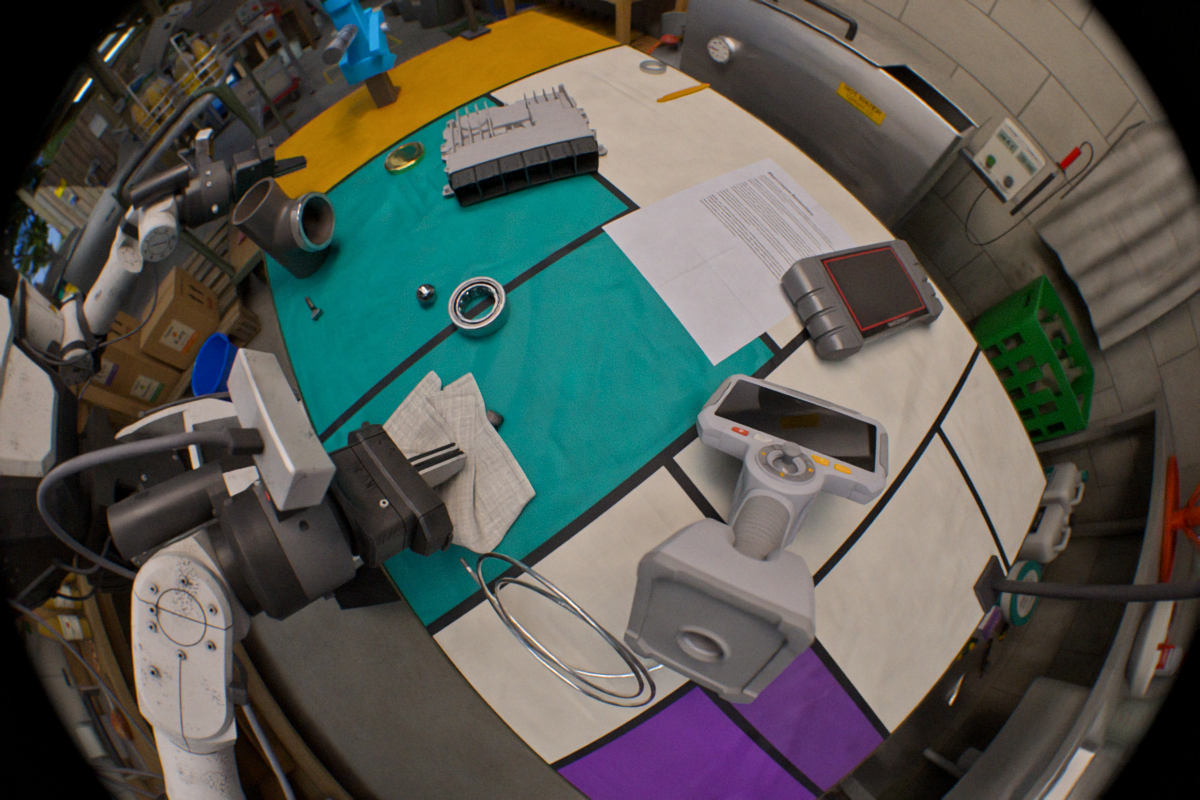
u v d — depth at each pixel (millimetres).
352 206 444
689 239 417
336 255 422
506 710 298
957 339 392
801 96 613
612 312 394
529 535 342
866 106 504
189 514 127
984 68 380
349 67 384
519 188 430
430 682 932
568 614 324
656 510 347
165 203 208
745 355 383
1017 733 252
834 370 379
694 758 282
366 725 869
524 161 402
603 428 365
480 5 1875
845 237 424
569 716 297
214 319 1045
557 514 347
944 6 320
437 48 573
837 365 381
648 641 185
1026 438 356
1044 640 564
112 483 150
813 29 446
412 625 978
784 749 279
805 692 297
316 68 1925
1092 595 127
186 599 92
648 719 296
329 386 377
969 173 684
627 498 350
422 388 373
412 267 412
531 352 384
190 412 295
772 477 236
